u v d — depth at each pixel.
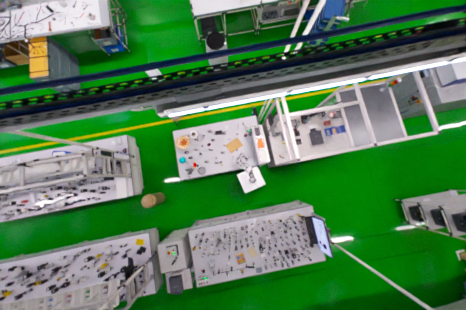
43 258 3.482
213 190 4.520
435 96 3.439
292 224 3.538
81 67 5.000
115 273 3.352
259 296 4.180
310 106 4.808
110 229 4.404
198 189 4.526
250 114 4.786
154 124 4.763
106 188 3.551
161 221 4.424
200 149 3.775
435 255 4.286
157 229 4.231
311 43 4.705
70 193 3.625
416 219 4.108
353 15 5.174
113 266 3.452
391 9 5.188
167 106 0.758
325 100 3.288
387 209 4.432
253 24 5.156
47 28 4.135
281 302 4.161
